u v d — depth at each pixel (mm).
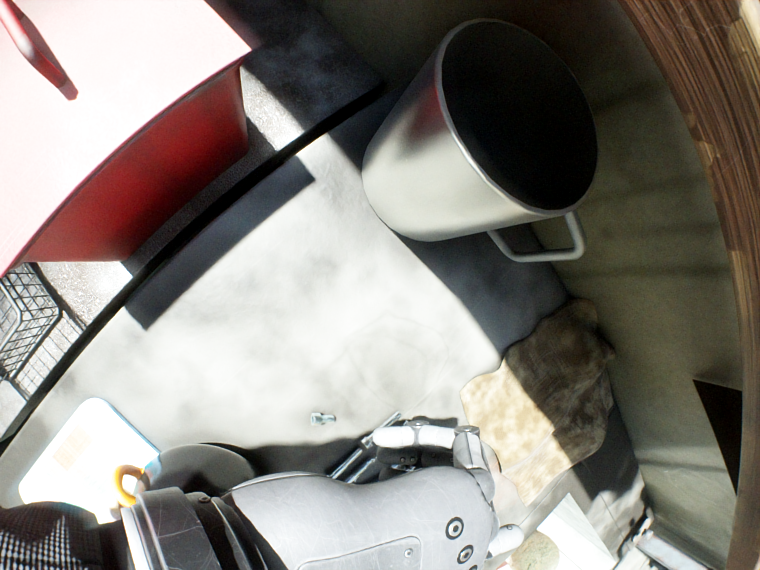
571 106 148
